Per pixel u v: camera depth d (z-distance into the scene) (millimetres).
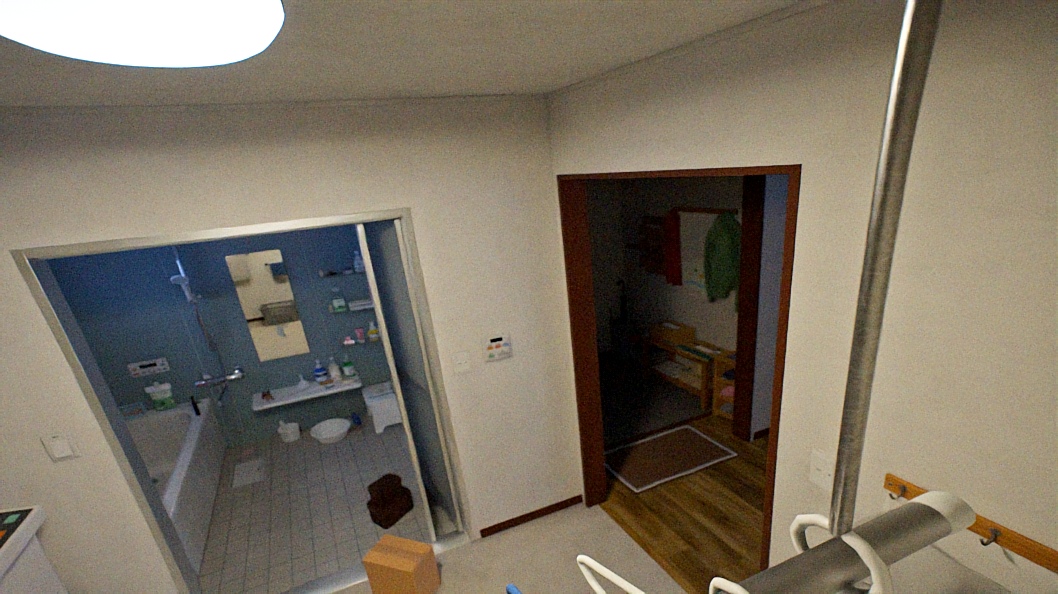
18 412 1572
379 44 1017
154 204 1547
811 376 1190
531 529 2484
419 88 1567
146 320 3099
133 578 1859
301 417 3666
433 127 1806
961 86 810
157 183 1535
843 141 986
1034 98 744
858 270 1024
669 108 1374
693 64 1263
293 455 3358
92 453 1684
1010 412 865
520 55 1228
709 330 3654
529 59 1282
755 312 2749
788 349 1229
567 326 2284
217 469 3099
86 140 1443
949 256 879
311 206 1724
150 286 3055
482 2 818
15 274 1470
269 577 2327
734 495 2601
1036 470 858
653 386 3916
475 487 2354
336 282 3484
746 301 2782
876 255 249
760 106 1126
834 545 329
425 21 892
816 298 1125
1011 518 910
